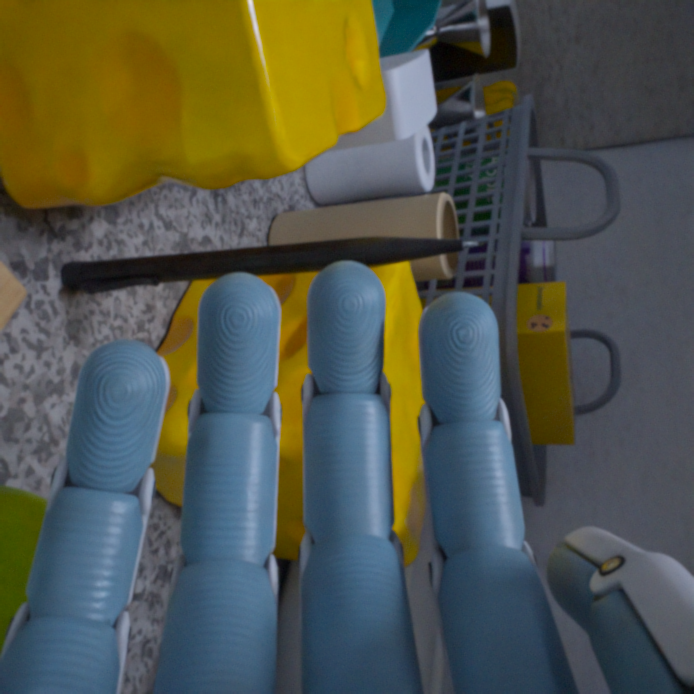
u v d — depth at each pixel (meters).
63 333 0.227
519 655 0.088
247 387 0.105
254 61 0.158
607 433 0.556
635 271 0.674
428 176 0.415
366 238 0.189
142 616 0.261
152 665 0.265
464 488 0.107
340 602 0.097
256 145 0.166
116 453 0.088
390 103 0.269
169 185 0.286
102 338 0.245
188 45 0.161
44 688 0.076
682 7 0.696
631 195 0.758
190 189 0.301
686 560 0.468
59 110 0.181
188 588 0.096
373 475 0.111
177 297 0.289
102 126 0.179
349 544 0.105
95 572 0.086
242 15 0.153
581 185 0.798
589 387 0.593
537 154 0.454
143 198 0.270
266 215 0.369
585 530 0.115
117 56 0.169
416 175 0.398
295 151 0.172
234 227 0.336
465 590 0.099
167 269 0.212
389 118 0.273
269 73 0.160
